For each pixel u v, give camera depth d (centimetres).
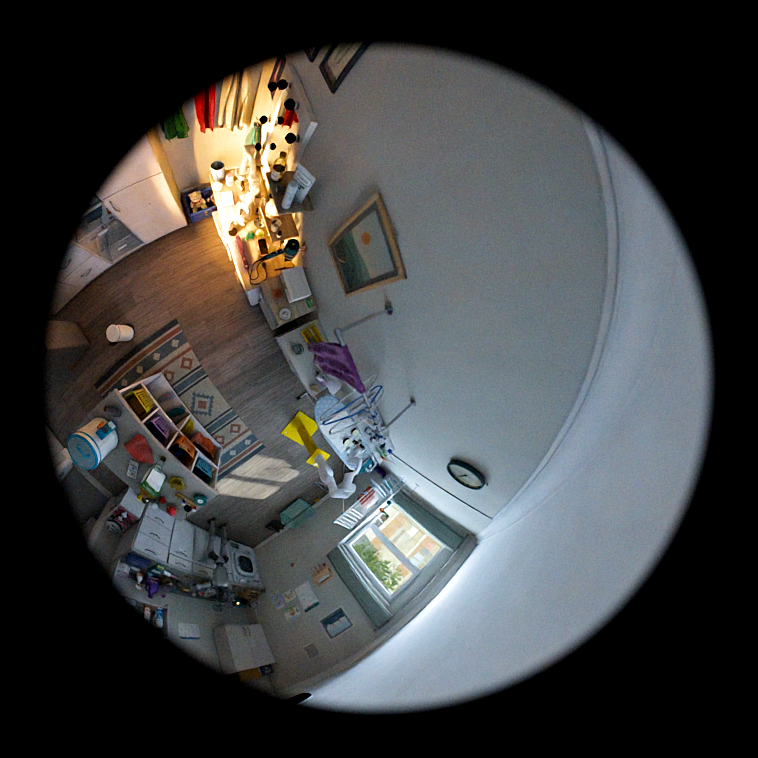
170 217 52.1
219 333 140.6
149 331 84.4
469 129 12.1
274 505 217.9
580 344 24.2
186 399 124.8
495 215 24.1
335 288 91.8
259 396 185.9
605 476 15.0
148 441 55.2
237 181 59.3
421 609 93.3
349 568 158.0
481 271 35.4
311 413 239.3
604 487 13.9
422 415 96.7
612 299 13.9
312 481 261.7
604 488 13.7
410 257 48.3
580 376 26.7
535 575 17.0
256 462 193.0
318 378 140.2
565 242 16.9
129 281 53.5
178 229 73.0
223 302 135.3
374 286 66.1
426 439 108.9
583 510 16.9
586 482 21.3
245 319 156.8
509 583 24.0
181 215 59.9
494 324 41.0
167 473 64.3
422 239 41.3
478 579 49.8
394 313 69.5
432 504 201.3
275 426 206.1
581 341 23.8
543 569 16.2
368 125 20.9
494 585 30.9
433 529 185.0
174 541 72.2
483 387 55.0
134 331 71.2
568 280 20.6
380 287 66.4
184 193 56.7
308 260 96.1
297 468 238.6
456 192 26.0
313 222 69.5
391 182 33.7
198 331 124.0
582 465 26.1
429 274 47.4
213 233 101.7
